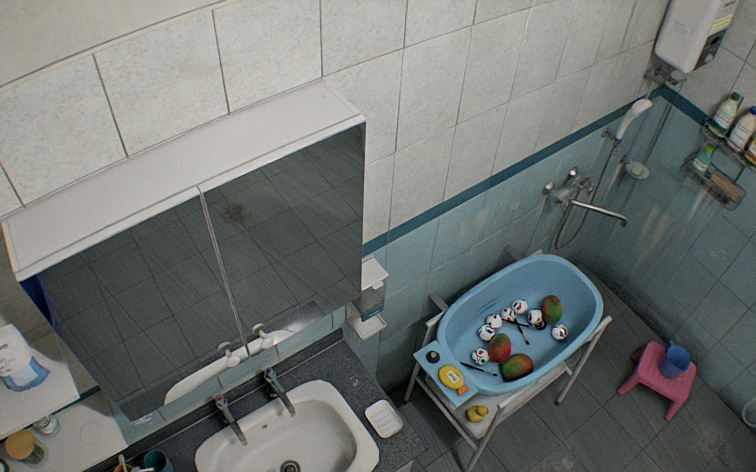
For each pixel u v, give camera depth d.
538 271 2.246
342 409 1.731
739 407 2.550
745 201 2.114
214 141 0.972
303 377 1.809
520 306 2.216
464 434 2.232
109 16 0.755
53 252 0.807
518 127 1.699
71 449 1.203
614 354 2.825
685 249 2.512
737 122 1.925
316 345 1.822
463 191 1.759
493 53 1.373
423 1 1.113
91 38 0.760
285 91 1.067
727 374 2.552
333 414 1.763
